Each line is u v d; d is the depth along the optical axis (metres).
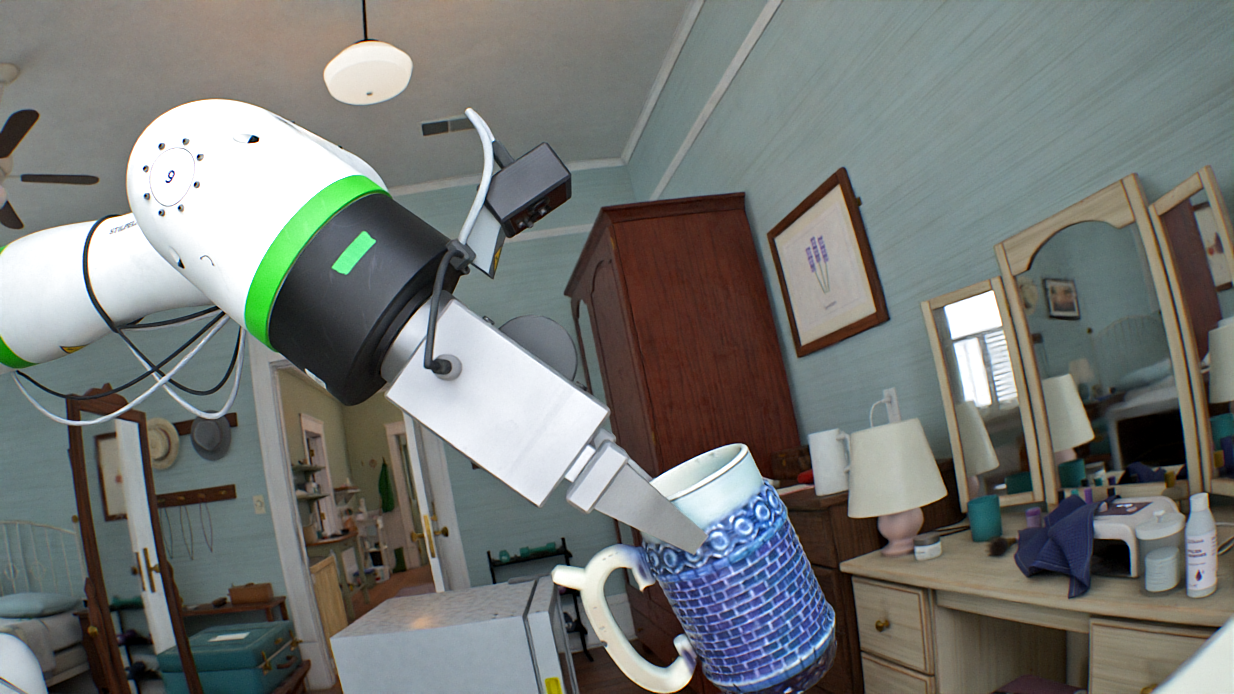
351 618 6.165
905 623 1.288
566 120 3.886
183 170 0.305
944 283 1.701
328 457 8.714
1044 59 1.128
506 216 0.333
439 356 0.292
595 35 3.051
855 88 1.905
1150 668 0.609
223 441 3.925
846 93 1.961
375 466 10.302
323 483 8.361
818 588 0.332
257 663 2.017
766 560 0.312
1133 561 0.730
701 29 2.916
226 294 0.318
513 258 4.367
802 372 2.664
